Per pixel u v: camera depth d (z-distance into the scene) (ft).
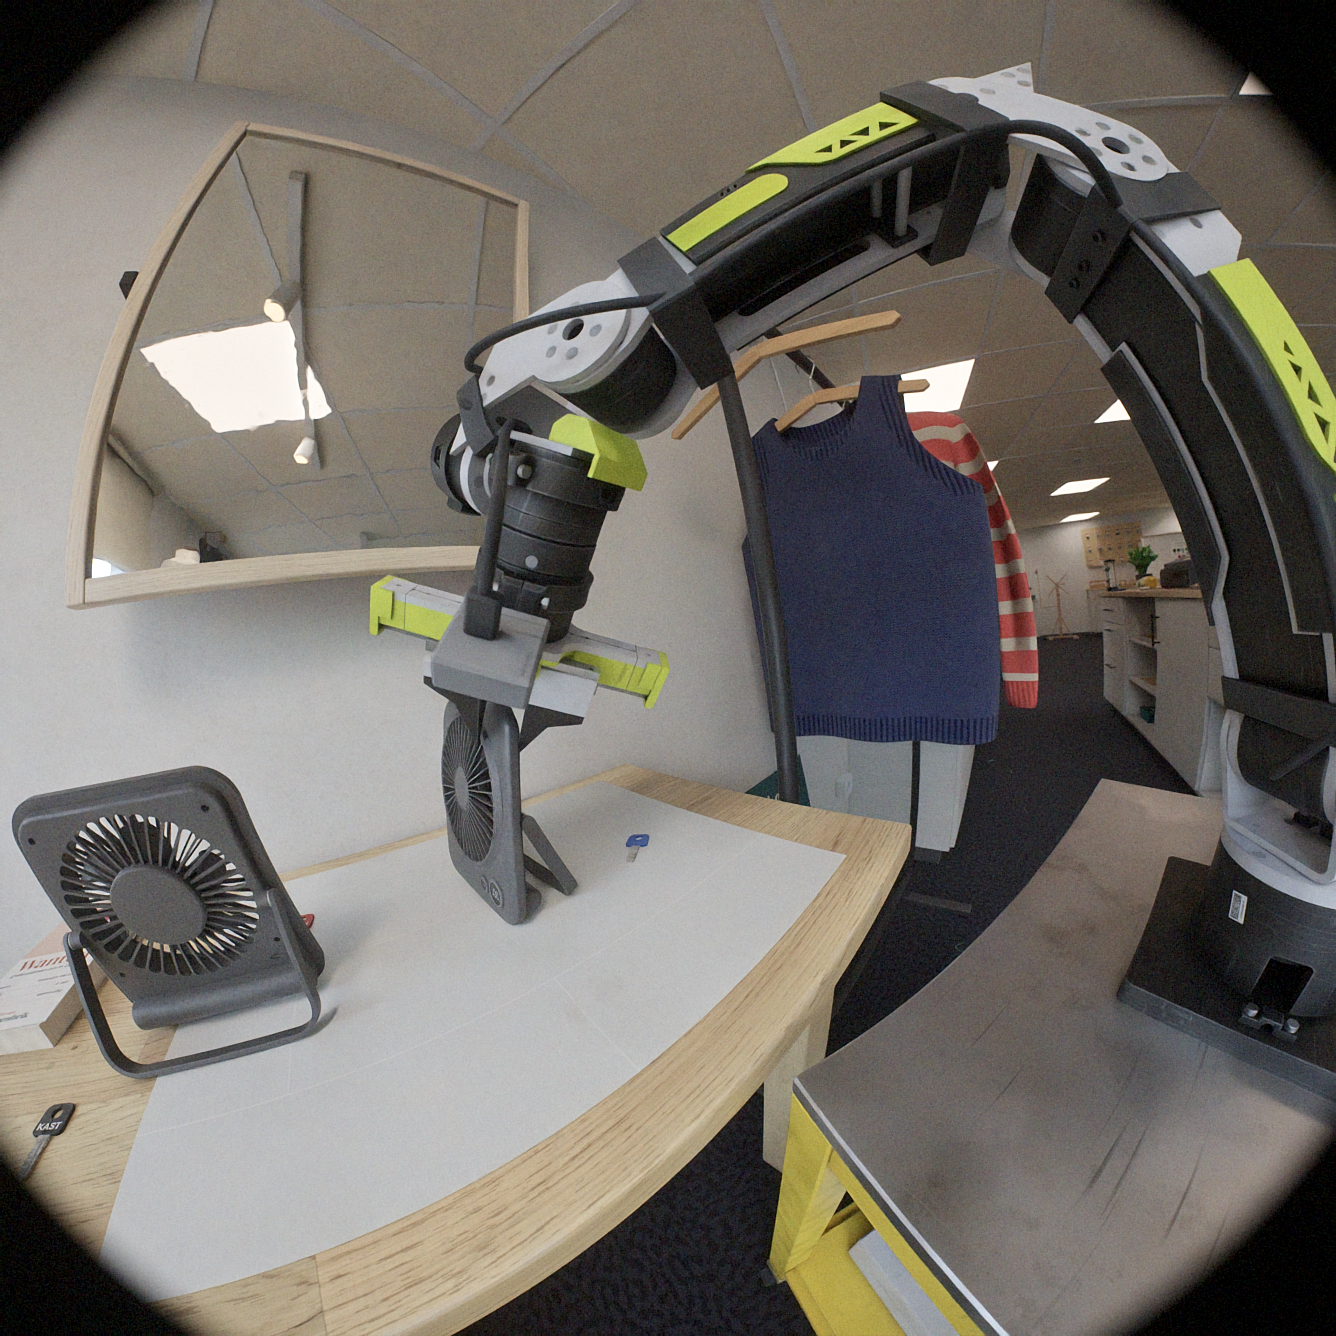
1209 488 0.185
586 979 0.601
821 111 1.119
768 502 2.242
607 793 1.627
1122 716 5.031
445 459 0.576
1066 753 4.777
